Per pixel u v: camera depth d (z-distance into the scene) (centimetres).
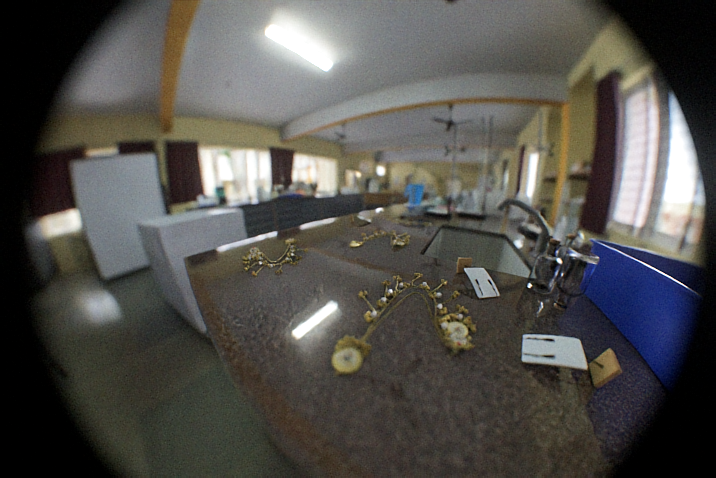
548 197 257.3
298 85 282.2
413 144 654.7
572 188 183.5
